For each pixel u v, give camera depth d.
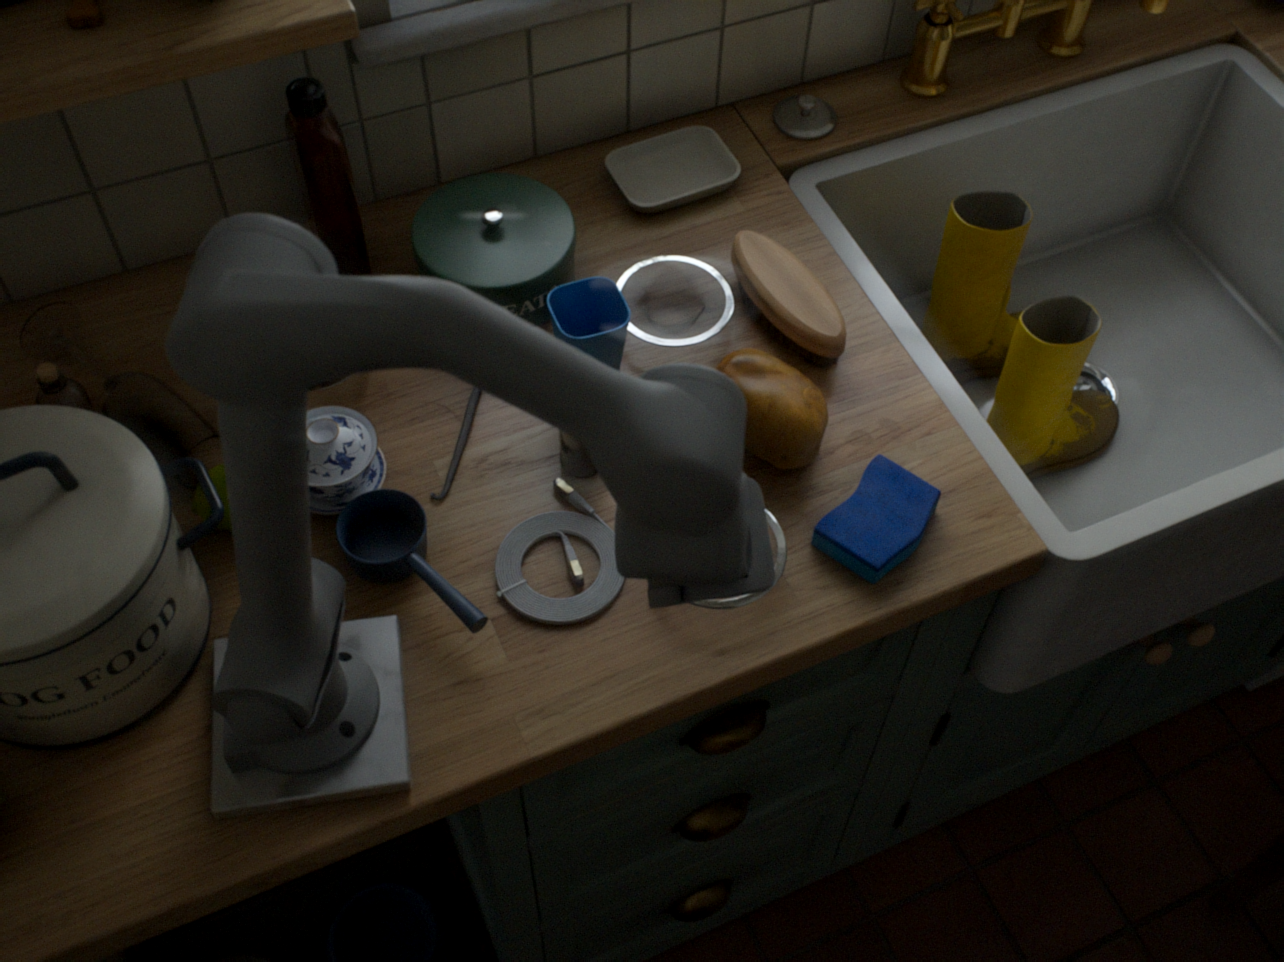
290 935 1.825
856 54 1.500
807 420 1.146
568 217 1.272
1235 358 1.630
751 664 1.088
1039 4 1.486
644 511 0.715
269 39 0.945
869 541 1.128
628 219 1.369
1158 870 1.934
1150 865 1.938
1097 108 1.540
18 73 0.903
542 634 1.096
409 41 1.211
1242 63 1.571
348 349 0.635
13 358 1.234
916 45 1.461
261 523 0.781
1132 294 1.683
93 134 1.173
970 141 1.486
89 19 0.927
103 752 1.023
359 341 0.633
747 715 1.217
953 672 1.391
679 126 1.453
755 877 1.663
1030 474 1.488
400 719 1.030
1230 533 1.286
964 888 1.907
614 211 1.375
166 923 0.974
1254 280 1.657
